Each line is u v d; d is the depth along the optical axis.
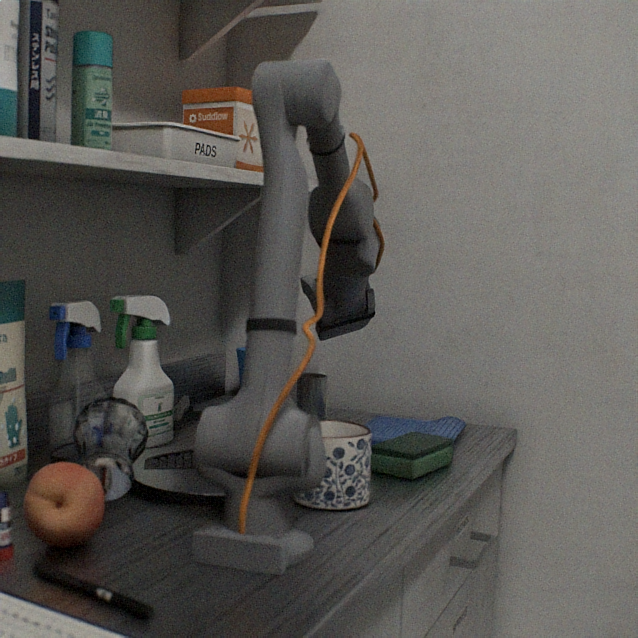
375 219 1.120
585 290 1.338
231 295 1.593
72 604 0.694
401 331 1.466
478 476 1.152
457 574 1.171
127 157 0.988
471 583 1.255
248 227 1.568
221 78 1.547
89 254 1.246
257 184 1.280
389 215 1.458
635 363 1.316
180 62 1.424
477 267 1.405
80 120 1.023
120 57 1.277
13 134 0.879
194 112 1.338
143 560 0.795
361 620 0.825
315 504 0.959
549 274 1.359
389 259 1.464
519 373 1.390
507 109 1.364
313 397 1.353
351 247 1.077
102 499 0.823
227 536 0.786
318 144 0.966
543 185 1.351
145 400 1.185
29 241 1.130
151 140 1.111
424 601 1.027
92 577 0.751
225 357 1.593
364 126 1.463
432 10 1.399
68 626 0.647
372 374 1.493
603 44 1.296
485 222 1.393
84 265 1.238
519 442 1.399
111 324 1.305
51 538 0.789
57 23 0.963
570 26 1.313
